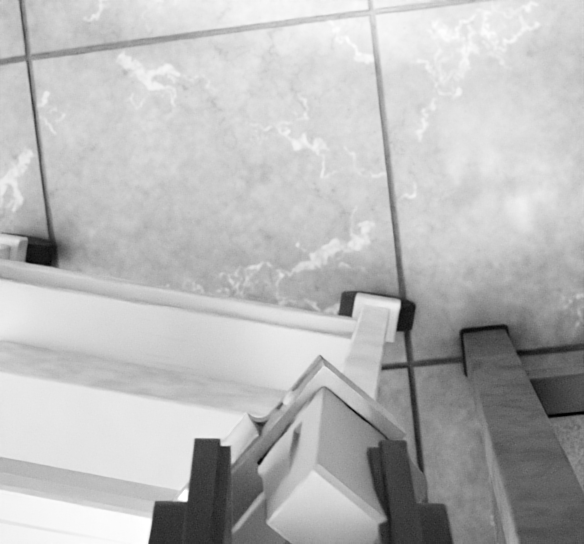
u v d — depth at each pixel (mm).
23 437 871
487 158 1133
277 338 948
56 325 964
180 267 1173
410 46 1129
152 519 219
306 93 1143
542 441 701
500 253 1142
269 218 1160
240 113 1151
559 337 1145
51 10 1158
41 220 1181
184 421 858
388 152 1143
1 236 1095
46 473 455
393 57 1132
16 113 1172
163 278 1176
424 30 1126
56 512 427
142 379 910
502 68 1123
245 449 249
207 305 969
